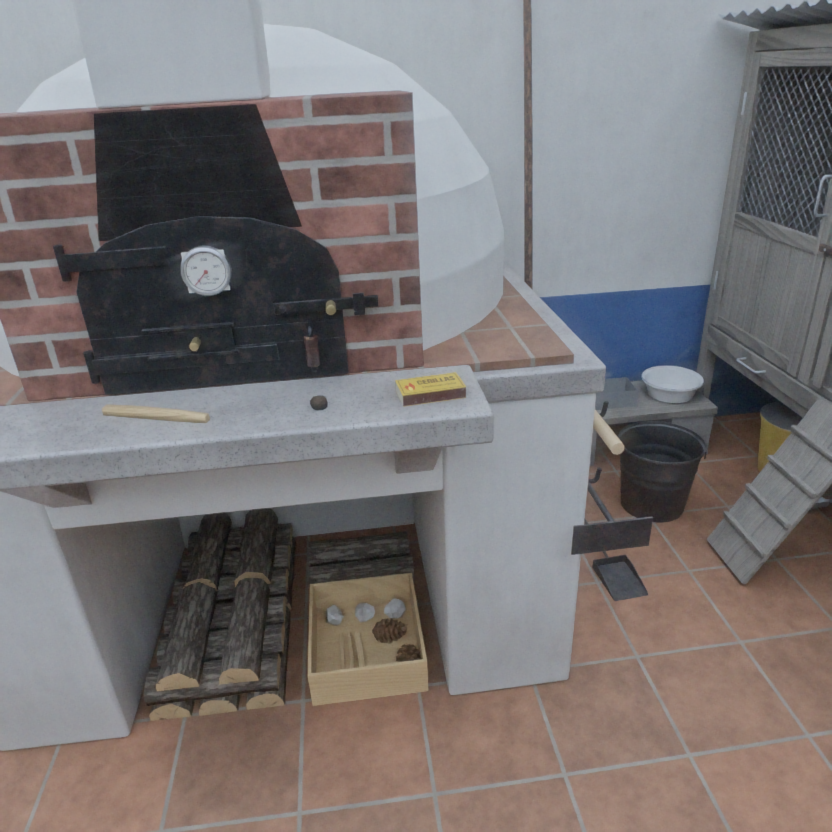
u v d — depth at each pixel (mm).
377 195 1122
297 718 1653
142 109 1018
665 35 2228
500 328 1448
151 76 1011
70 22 2003
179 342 1185
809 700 1631
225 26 994
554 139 2341
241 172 1077
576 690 1694
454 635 1590
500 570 1515
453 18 2129
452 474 1379
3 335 1283
